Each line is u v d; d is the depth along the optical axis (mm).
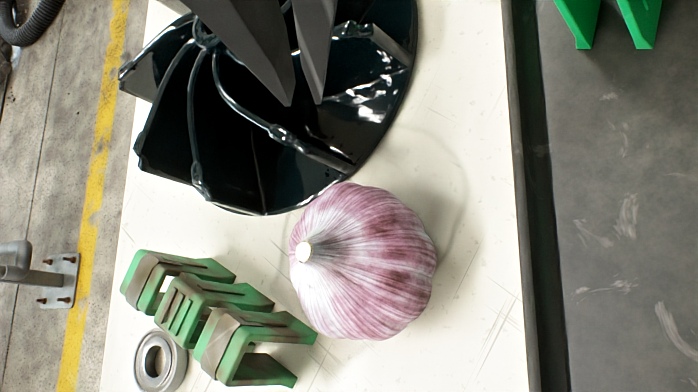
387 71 263
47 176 2047
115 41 2017
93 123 1976
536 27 234
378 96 266
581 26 209
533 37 233
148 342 301
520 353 213
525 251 204
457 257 234
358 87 273
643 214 199
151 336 302
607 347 195
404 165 255
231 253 296
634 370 190
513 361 214
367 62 255
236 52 153
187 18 289
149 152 290
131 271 267
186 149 306
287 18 259
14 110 2265
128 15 2012
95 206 1869
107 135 1920
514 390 211
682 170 195
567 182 214
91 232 1850
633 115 207
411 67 262
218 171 270
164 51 304
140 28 1959
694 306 185
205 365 232
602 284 200
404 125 260
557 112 222
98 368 1692
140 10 1982
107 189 1857
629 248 198
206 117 279
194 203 317
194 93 276
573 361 200
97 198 1873
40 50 2265
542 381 194
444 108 252
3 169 2210
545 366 199
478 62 248
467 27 255
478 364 220
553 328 204
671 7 209
